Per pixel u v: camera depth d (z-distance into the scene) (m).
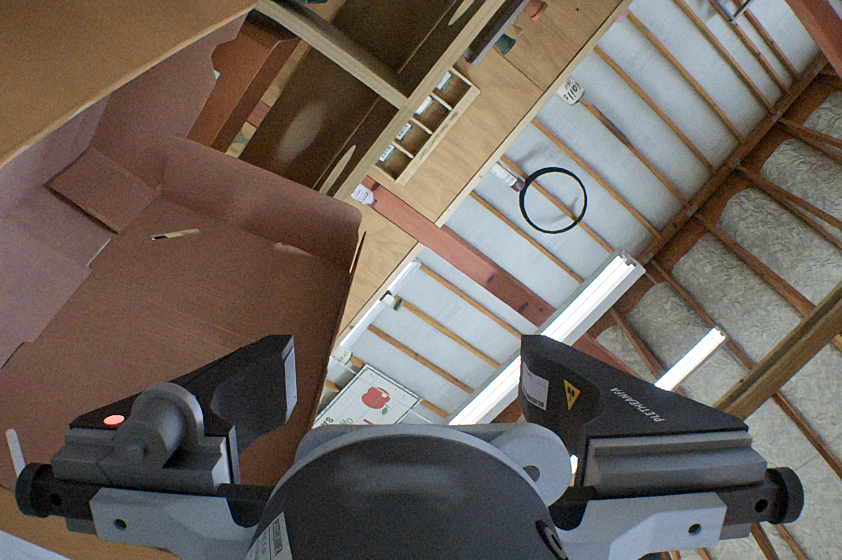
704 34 4.152
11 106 0.146
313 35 0.437
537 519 0.080
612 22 2.232
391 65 0.635
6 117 0.143
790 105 4.453
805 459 3.484
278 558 0.068
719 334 3.779
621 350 5.058
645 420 0.125
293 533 0.072
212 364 0.170
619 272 2.165
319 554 0.065
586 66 4.341
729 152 4.638
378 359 5.723
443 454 0.085
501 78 2.376
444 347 5.651
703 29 4.080
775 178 4.334
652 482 0.108
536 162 4.747
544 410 0.174
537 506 0.085
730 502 0.106
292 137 0.677
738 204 4.531
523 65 2.346
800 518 3.361
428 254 5.171
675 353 4.616
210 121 0.460
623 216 4.967
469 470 0.082
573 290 5.337
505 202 4.925
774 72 4.191
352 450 0.089
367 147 0.499
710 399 4.231
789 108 4.455
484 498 0.076
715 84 4.351
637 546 0.100
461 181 2.605
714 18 4.080
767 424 3.778
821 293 3.753
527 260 5.191
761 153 4.585
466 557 0.062
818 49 4.129
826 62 4.100
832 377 3.480
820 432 3.462
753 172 4.604
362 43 0.623
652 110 4.493
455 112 2.440
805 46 4.127
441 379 5.839
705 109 4.462
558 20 2.246
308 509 0.077
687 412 0.127
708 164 4.625
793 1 2.170
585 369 0.160
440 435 0.092
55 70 0.168
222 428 0.127
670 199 4.876
